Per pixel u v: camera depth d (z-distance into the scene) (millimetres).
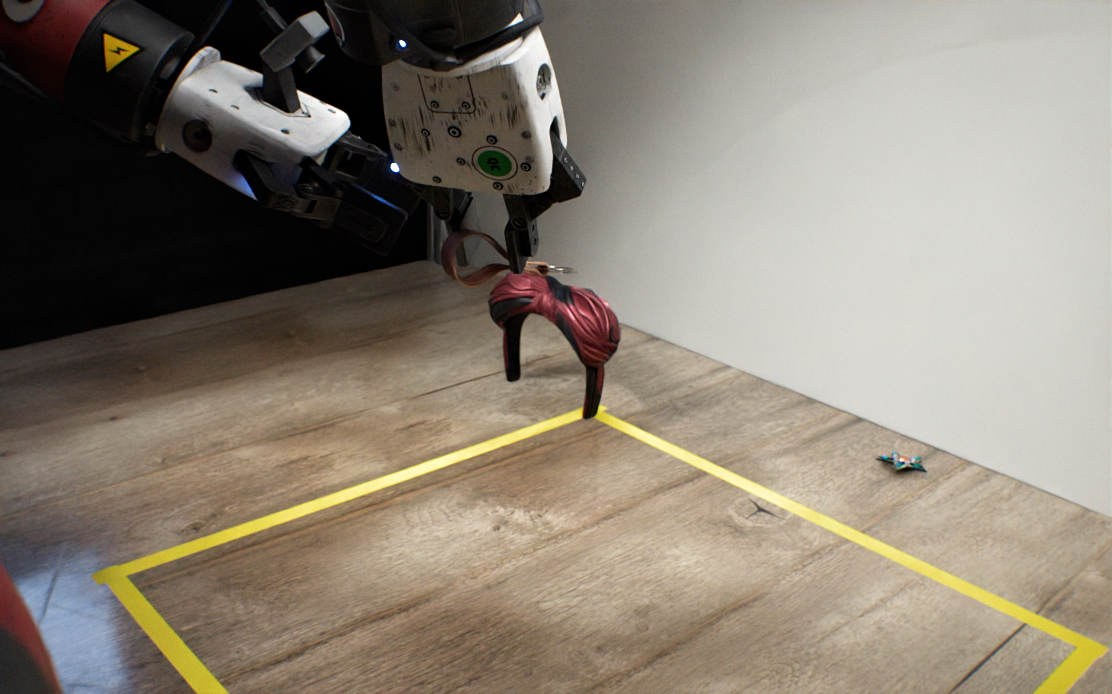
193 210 4199
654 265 1420
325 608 844
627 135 1405
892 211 1132
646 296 1444
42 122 3689
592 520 990
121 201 3985
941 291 1107
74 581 856
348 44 547
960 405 1117
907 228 1122
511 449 1121
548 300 1177
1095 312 980
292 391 1239
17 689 182
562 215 1536
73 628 796
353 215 655
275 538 939
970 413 1110
